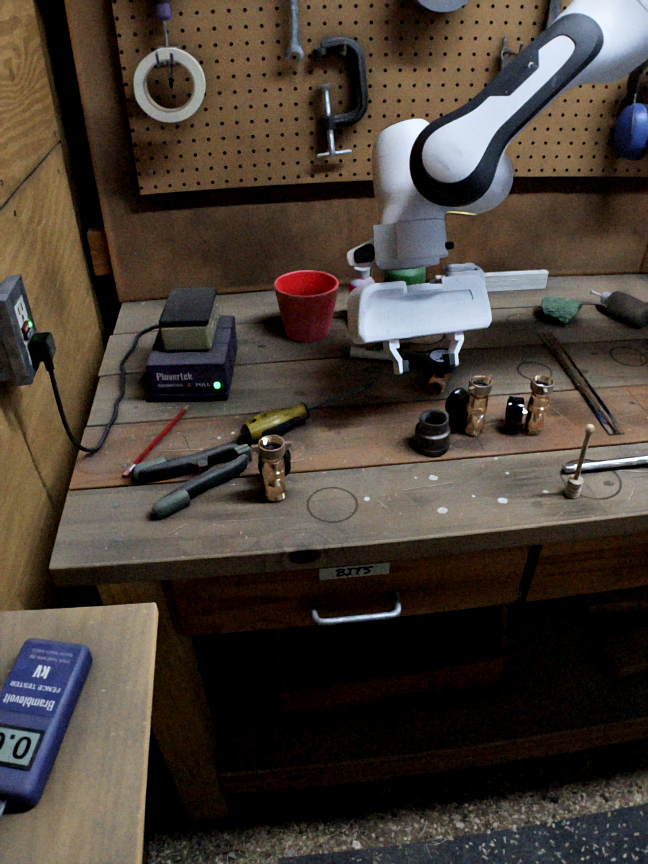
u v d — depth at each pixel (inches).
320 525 31.91
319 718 51.14
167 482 34.68
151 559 30.38
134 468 34.07
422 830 52.37
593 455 35.40
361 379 41.72
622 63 26.83
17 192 34.89
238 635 57.60
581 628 56.85
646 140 42.41
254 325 47.53
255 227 48.48
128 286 50.34
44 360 30.62
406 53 41.09
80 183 48.38
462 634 56.46
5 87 33.16
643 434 36.71
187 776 47.54
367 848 51.26
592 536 32.38
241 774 48.07
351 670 52.48
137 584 33.50
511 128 26.90
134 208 46.65
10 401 32.51
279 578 33.02
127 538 31.45
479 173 27.60
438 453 35.47
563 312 46.57
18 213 34.92
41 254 38.70
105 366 43.76
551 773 55.63
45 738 20.22
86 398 47.29
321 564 31.49
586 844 50.46
